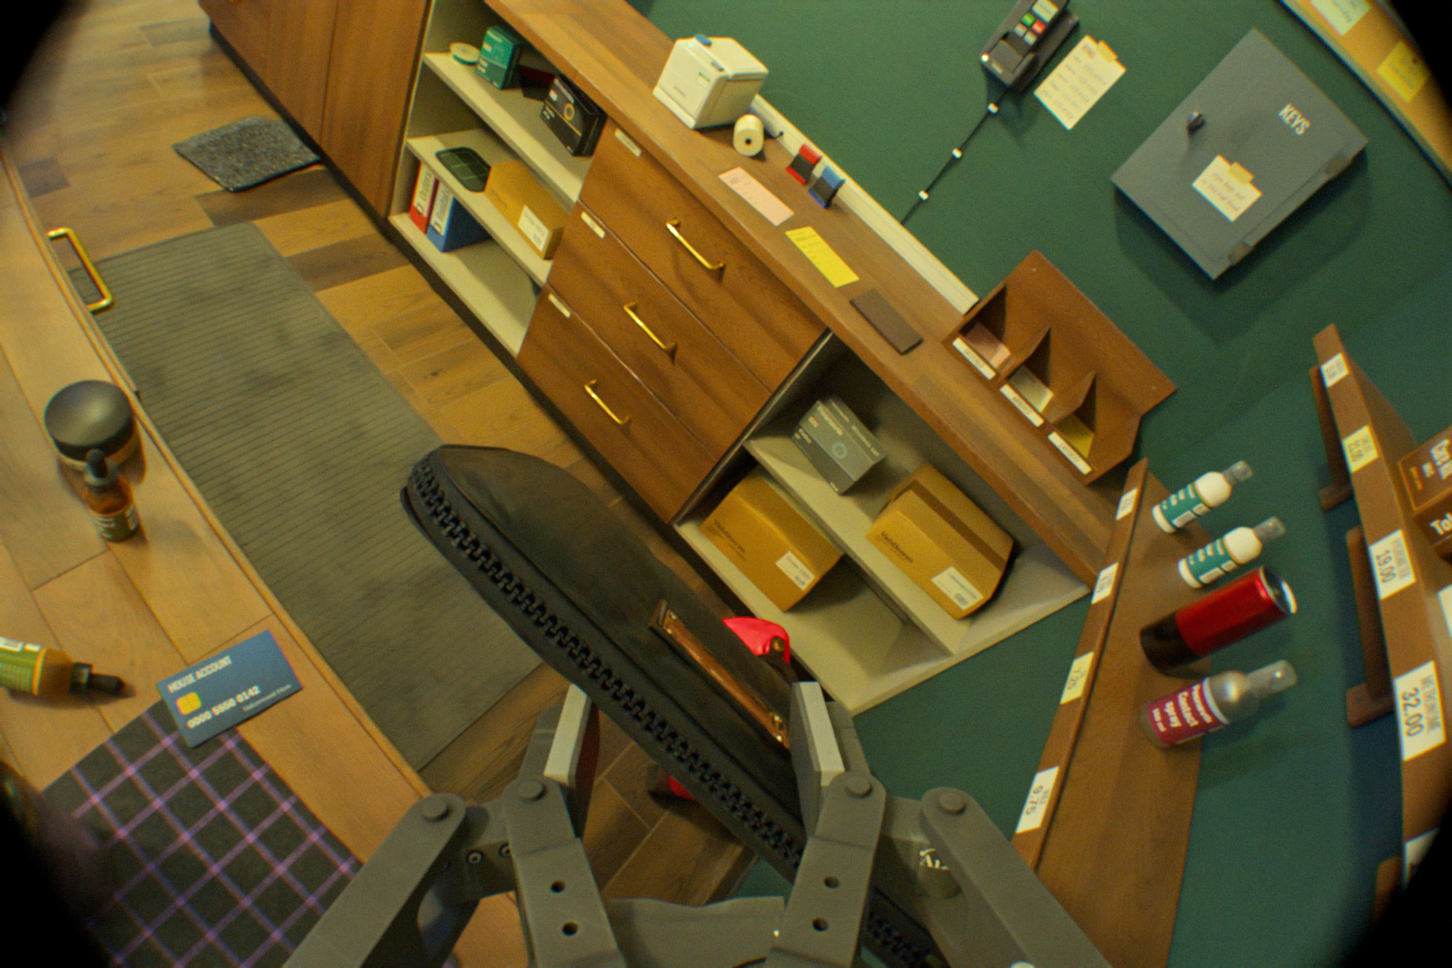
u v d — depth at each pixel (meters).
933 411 1.225
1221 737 0.677
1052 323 1.419
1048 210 1.342
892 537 1.512
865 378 1.730
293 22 1.815
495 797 1.356
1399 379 0.878
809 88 1.506
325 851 0.440
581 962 0.096
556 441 1.933
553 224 1.701
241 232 1.809
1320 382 0.771
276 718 0.474
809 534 1.739
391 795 0.483
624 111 1.320
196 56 2.107
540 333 1.765
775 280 1.306
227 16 2.006
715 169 1.354
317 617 1.380
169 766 0.421
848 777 0.146
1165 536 0.906
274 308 1.731
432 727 1.369
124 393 0.503
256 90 2.151
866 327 1.279
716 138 1.435
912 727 1.394
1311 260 1.114
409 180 1.902
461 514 0.158
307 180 2.038
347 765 0.480
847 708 1.743
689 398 1.566
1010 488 1.203
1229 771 0.629
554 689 1.541
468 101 1.588
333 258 1.921
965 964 0.120
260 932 0.394
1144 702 0.681
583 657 0.157
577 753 0.153
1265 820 0.545
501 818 0.138
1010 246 1.414
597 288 1.581
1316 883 0.449
